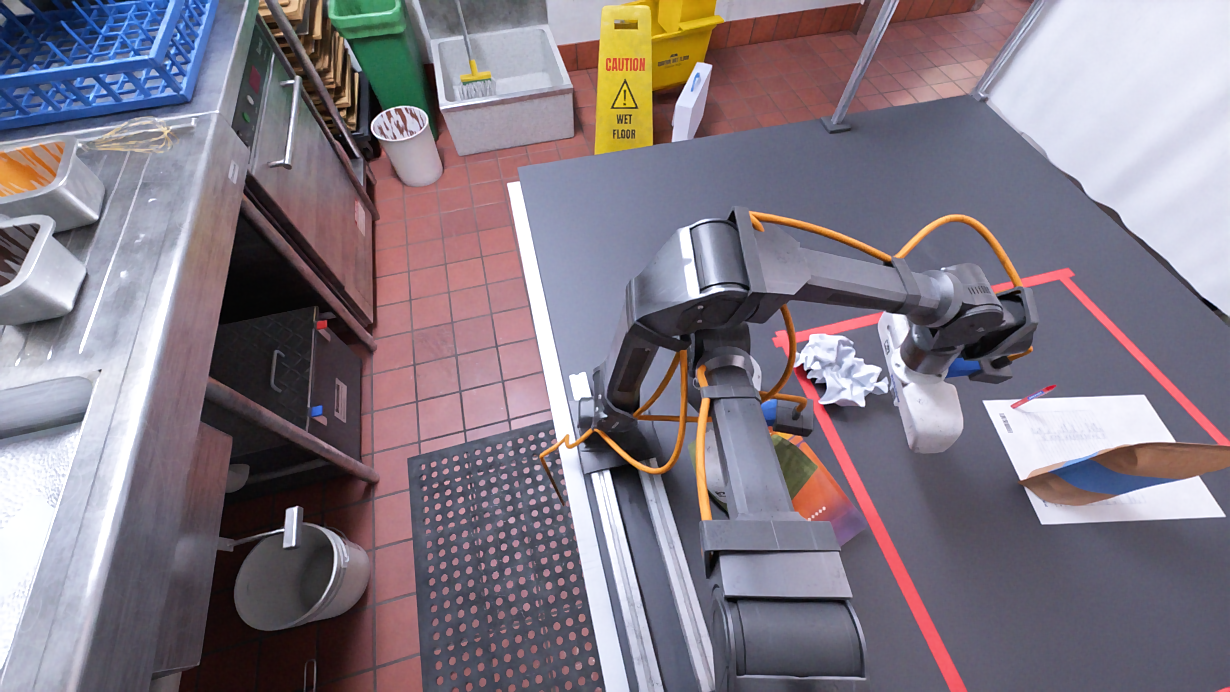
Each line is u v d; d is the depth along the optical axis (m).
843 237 0.429
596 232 1.015
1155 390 0.824
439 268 1.972
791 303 0.919
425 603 1.340
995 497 0.731
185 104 1.035
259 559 1.224
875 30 1.005
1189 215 0.926
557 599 1.345
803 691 0.261
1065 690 0.607
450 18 2.327
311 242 1.405
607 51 1.972
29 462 0.764
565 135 2.385
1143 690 0.607
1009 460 0.761
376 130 2.065
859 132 1.190
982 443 0.775
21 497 0.741
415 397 1.673
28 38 1.155
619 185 1.090
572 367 0.847
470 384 1.698
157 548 0.642
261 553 1.225
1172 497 0.731
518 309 1.866
